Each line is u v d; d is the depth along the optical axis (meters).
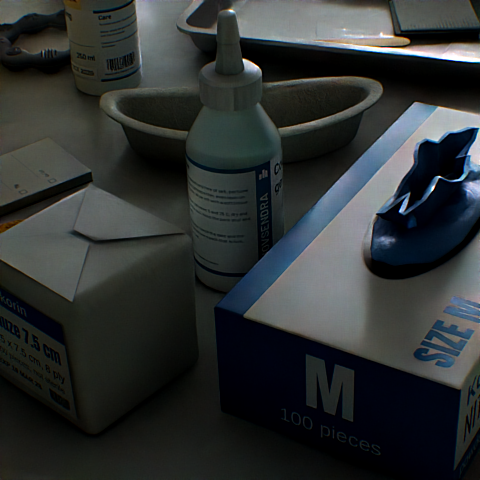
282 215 0.644
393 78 0.881
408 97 0.853
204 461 0.541
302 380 0.526
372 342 0.505
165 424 0.564
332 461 0.538
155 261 0.541
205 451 0.547
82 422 0.552
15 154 0.785
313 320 0.520
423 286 0.539
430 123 0.675
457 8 0.971
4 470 0.542
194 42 0.927
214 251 0.637
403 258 0.548
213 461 0.541
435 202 0.573
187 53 0.935
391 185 0.618
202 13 0.953
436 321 0.516
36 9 1.028
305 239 0.577
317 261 0.560
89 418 0.548
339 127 0.767
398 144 0.656
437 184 0.573
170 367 0.580
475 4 0.995
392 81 0.877
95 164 0.786
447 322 0.515
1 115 0.854
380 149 0.651
